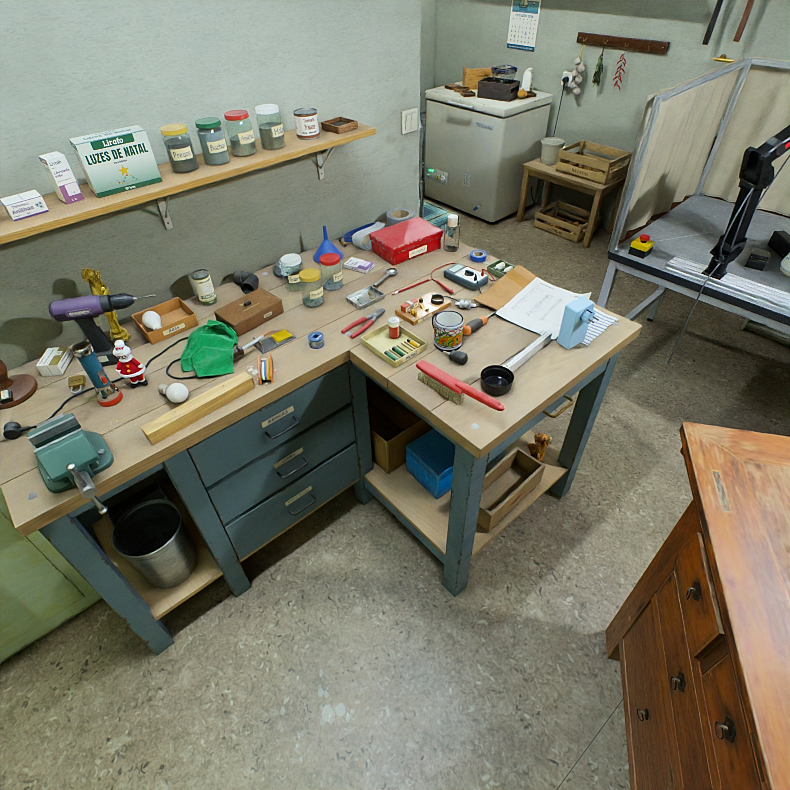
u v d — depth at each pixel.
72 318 1.377
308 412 1.598
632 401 2.556
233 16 1.413
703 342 2.885
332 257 1.710
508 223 4.074
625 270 2.151
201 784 1.465
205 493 1.478
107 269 1.536
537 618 1.782
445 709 1.586
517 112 3.556
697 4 2.889
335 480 1.902
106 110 1.331
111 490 1.260
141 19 1.282
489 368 1.385
